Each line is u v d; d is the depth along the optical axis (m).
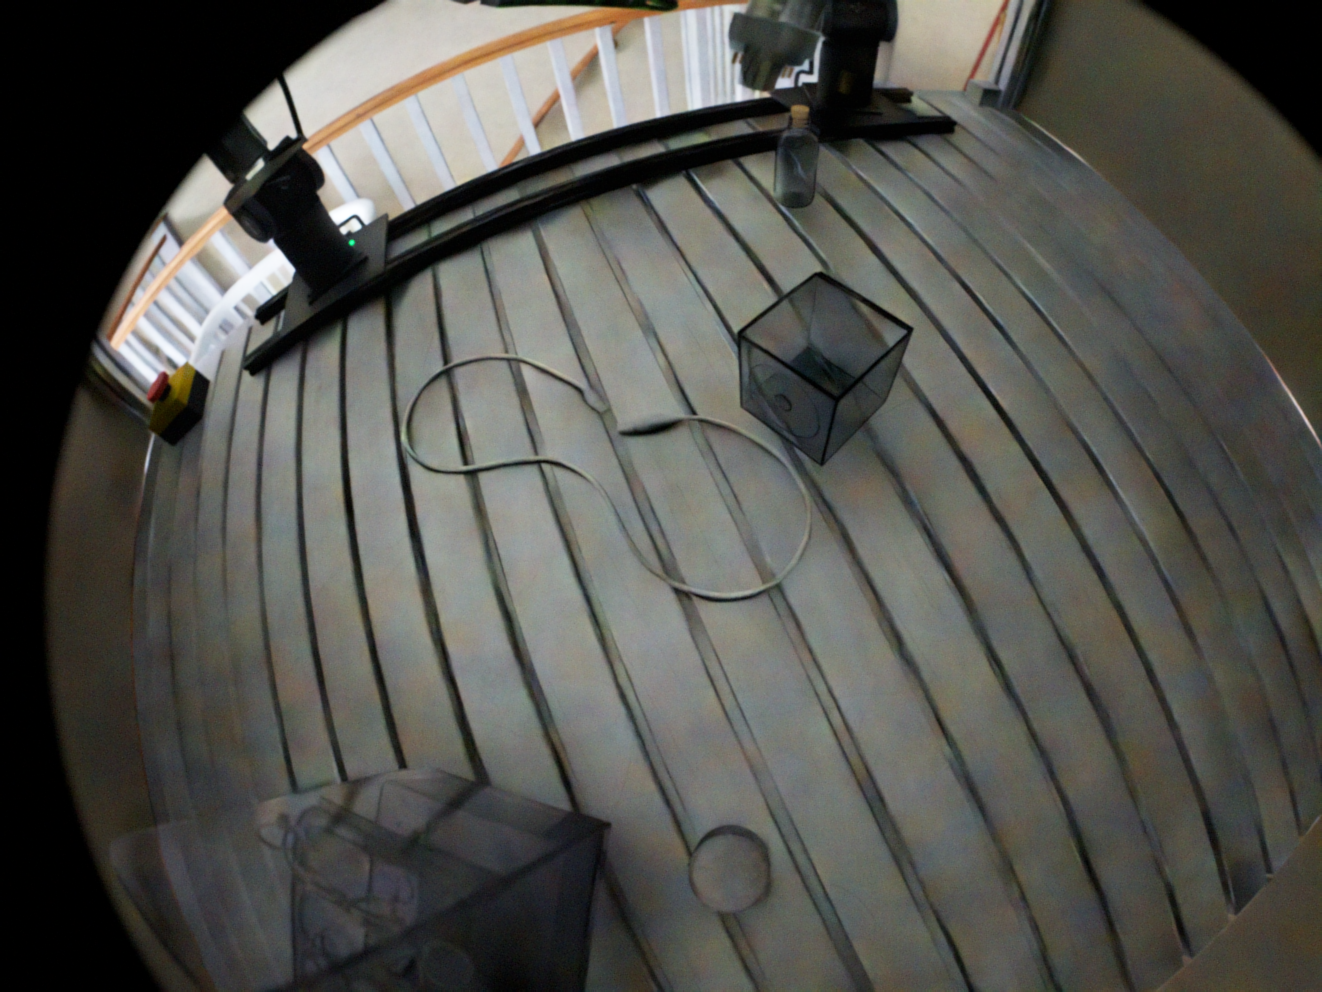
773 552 0.327
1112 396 0.367
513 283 0.388
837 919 0.283
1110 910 0.271
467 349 0.369
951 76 1.437
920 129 0.457
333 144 1.012
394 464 0.342
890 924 0.272
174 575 0.318
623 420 0.351
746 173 0.438
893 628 0.322
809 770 0.294
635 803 0.288
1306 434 0.376
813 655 0.314
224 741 0.284
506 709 0.300
